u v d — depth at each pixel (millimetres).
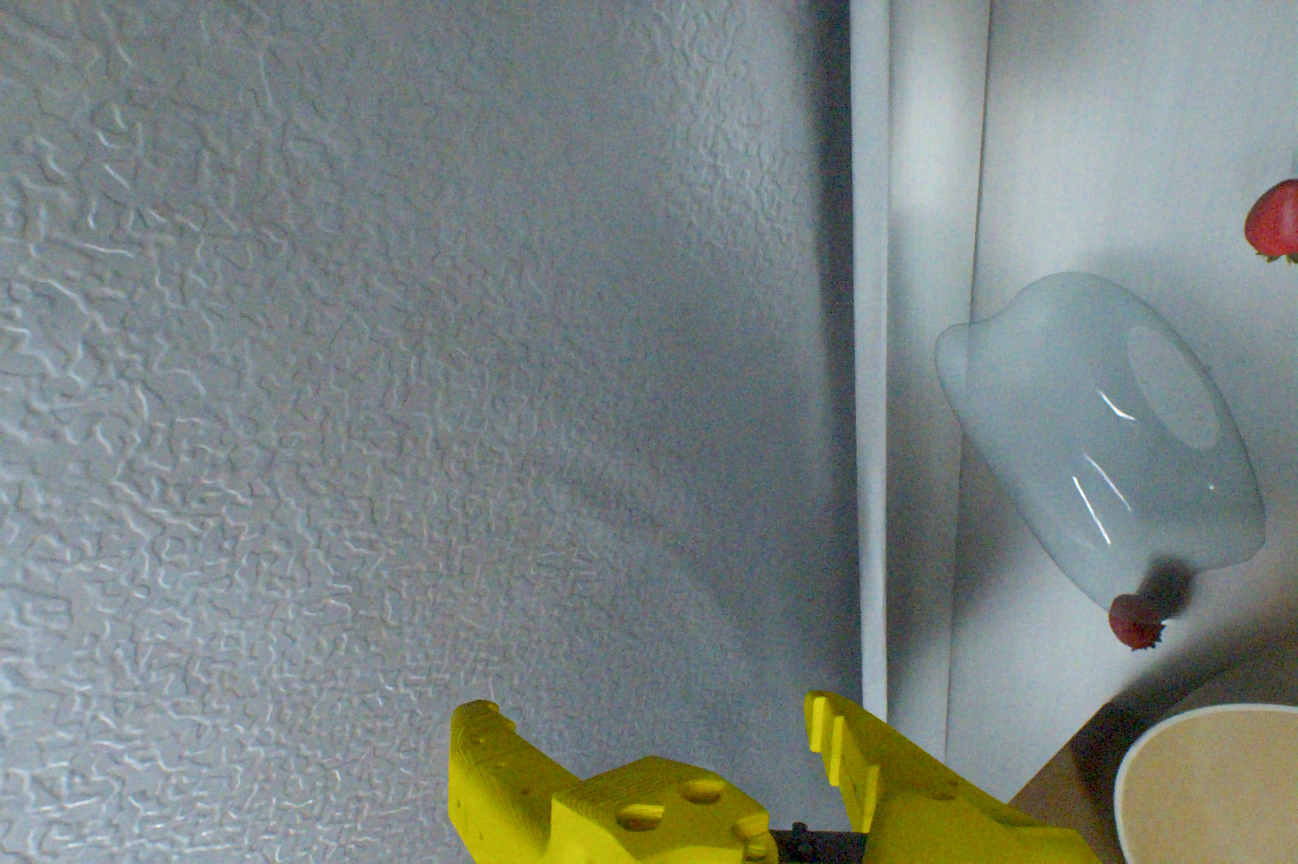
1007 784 602
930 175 384
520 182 303
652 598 428
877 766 160
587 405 358
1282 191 297
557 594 388
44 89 218
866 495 473
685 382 387
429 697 365
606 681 431
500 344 322
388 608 336
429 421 316
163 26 227
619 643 426
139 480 265
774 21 344
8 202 222
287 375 280
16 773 276
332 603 320
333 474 302
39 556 256
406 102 270
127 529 268
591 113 310
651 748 474
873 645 534
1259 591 396
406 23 262
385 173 275
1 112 215
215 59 236
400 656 348
